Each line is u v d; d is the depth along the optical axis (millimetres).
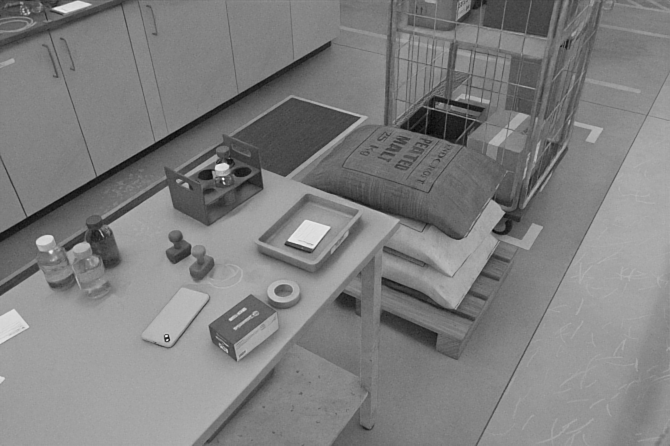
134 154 3159
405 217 2114
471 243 2122
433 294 2178
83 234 2793
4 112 2486
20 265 2634
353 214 1432
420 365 2152
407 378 2108
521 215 2553
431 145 2169
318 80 4077
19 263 2644
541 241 2682
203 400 1042
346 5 5299
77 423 1011
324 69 4219
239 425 1728
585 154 3252
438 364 2154
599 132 3435
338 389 1818
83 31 2667
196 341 1148
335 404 1776
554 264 2560
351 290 2293
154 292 1257
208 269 1293
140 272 1308
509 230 2671
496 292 2408
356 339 2255
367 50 4475
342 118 3634
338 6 4315
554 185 3026
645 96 3779
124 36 2858
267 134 3497
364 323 1633
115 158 3061
